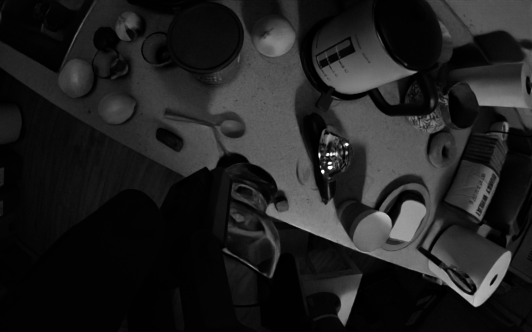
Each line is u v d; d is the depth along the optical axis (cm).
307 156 46.1
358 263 168.8
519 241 79.9
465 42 39.1
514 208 41.1
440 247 54.4
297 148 45.4
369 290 148.4
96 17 32.8
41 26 41.5
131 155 124.6
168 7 32.5
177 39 25.5
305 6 39.7
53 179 116.7
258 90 41.9
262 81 41.7
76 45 33.2
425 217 53.8
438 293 205.9
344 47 28.8
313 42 37.7
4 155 91.8
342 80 35.4
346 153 43.6
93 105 36.9
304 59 39.8
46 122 108.3
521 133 48.5
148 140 40.4
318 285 73.0
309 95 43.6
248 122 42.9
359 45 25.9
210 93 40.6
